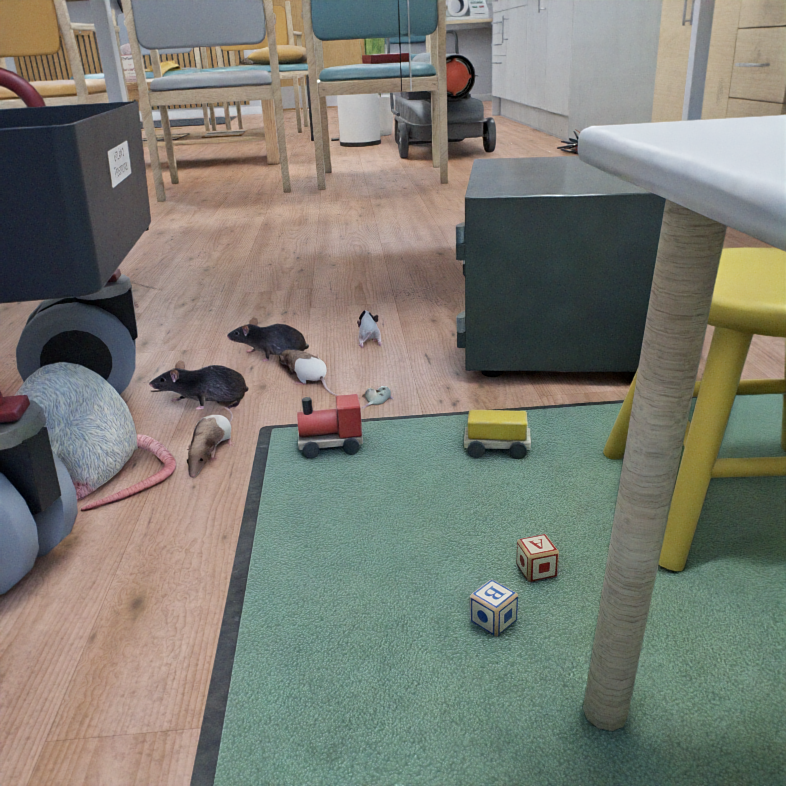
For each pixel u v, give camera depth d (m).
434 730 0.615
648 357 0.467
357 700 0.647
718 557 0.799
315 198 2.923
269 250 2.183
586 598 0.751
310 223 2.500
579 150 0.458
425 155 3.923
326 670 0.680
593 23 3.730
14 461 0.748
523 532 0.857
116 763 0.610
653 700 0.632
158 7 2.725
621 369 1.202
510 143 4.214
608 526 0.859
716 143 0.360
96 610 0.781
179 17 2.743
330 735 0.615
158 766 0.605
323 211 2.677
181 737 0.630
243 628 0.735
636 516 0.512
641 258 1.124
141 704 0.664
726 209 0.286
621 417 0.962
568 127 3.930
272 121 3.793
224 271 1.993
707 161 0.313
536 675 0.663
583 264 1.139
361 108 4.319
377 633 0.720
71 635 0.749
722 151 0.335
